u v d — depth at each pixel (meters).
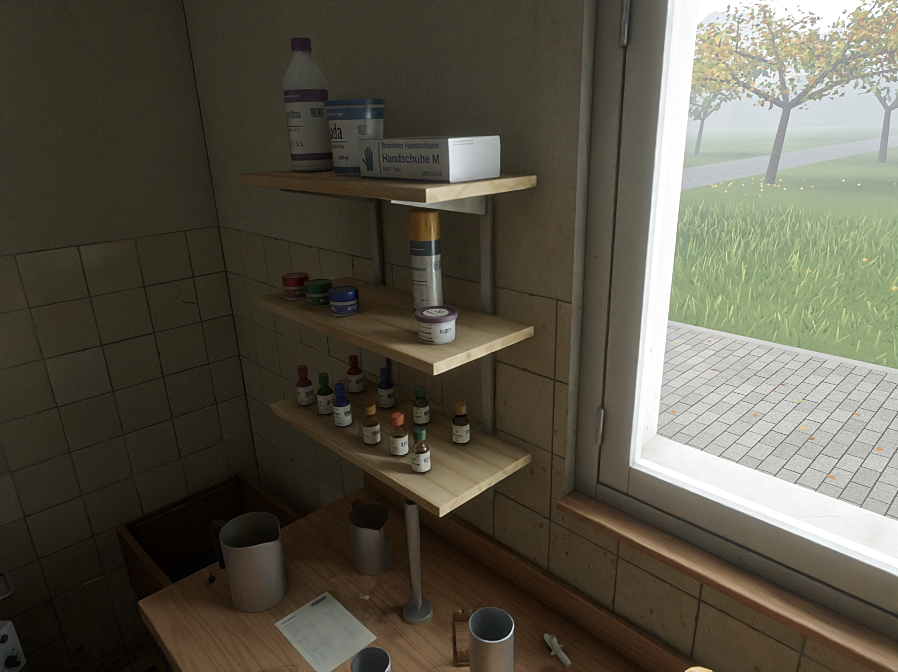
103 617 2.007
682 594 1.009
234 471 2.227
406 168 0.933
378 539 1.293
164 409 1.991
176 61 1.781
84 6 1.596
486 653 0.953
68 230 1.687
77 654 1.975
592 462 1.117
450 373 1.304
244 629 1.203
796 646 0.885
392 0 1.142
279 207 1.659
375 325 1.095
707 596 0.975
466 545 1.386
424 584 1.305
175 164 1.844
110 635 2.038
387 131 1.250
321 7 1.301
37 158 1.600
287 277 1.273
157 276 1.880
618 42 0.874
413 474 1.098
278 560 1.226
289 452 2.039
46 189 1.630
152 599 1.288
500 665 0.963
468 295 1.199
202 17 1.696
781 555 0.899
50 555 1.847
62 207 1.665
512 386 1.175
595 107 0.927
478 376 1.240
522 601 1.250
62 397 1.771
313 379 1.774
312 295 1.208
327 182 0.989
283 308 1.221
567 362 1.059
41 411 1.742
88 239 1.726
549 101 0.951
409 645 1.153
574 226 0.978
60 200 1.658
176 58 1.779
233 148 1.765
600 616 1.130
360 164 1.010
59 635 1.920
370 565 1.324
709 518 0.971
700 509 0.979
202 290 1.989
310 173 1.171
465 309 1.172
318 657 1.132
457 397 1.308
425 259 1.079
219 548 1.300
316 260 1.586
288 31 1.413
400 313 1.160
